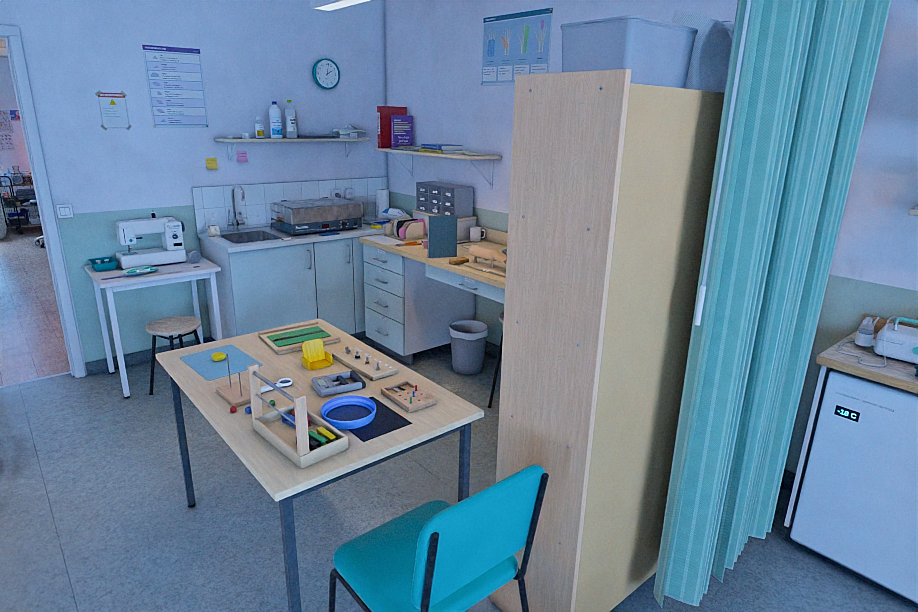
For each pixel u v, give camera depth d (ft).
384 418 6.261
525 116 5.161
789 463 9.192
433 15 13.695
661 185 5.032
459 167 13.978
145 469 9.390
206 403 6.514
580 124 4.726
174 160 12.769
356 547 5.701
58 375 12.644
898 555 6.867
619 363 5.318
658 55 4.881
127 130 12.049
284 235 13.399
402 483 9.185
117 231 11.713
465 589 5.228
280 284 13.024
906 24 7.101
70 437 10.258
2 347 14.070
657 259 5.296
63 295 12.005
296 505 8.609
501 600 6.803
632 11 9.832
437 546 4.285
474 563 4.866
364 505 8.643
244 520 8.264
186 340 13.918
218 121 13.157
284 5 13.456
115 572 7.271
